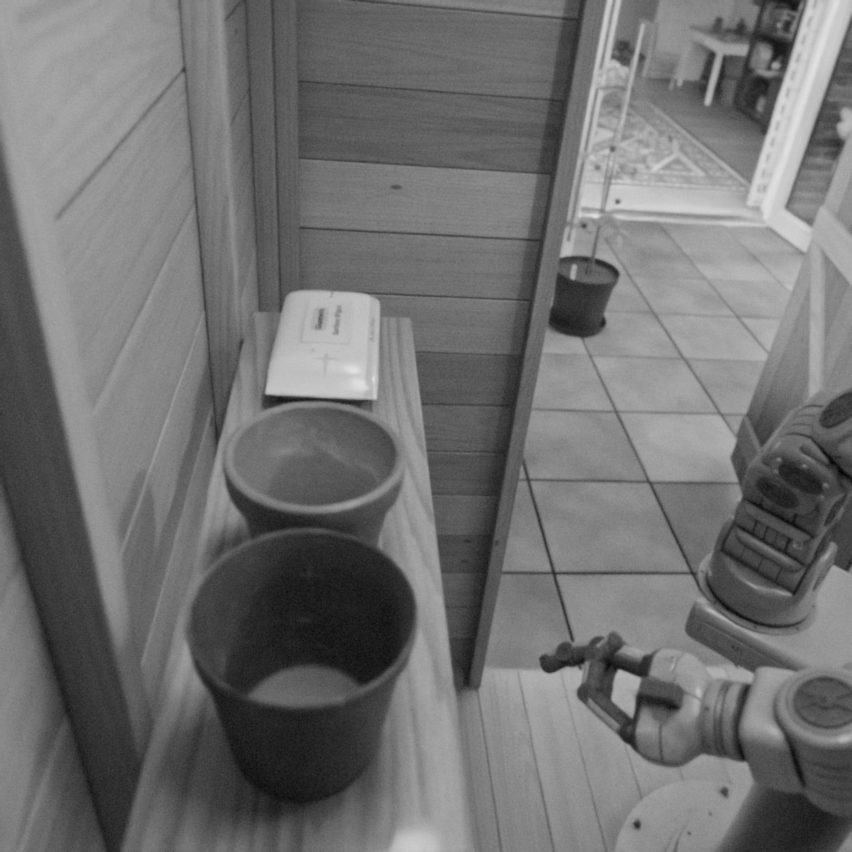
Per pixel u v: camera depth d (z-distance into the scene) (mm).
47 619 406
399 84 1262
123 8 527
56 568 387
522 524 2658
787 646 1179
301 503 635
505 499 1737
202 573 611
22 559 384
